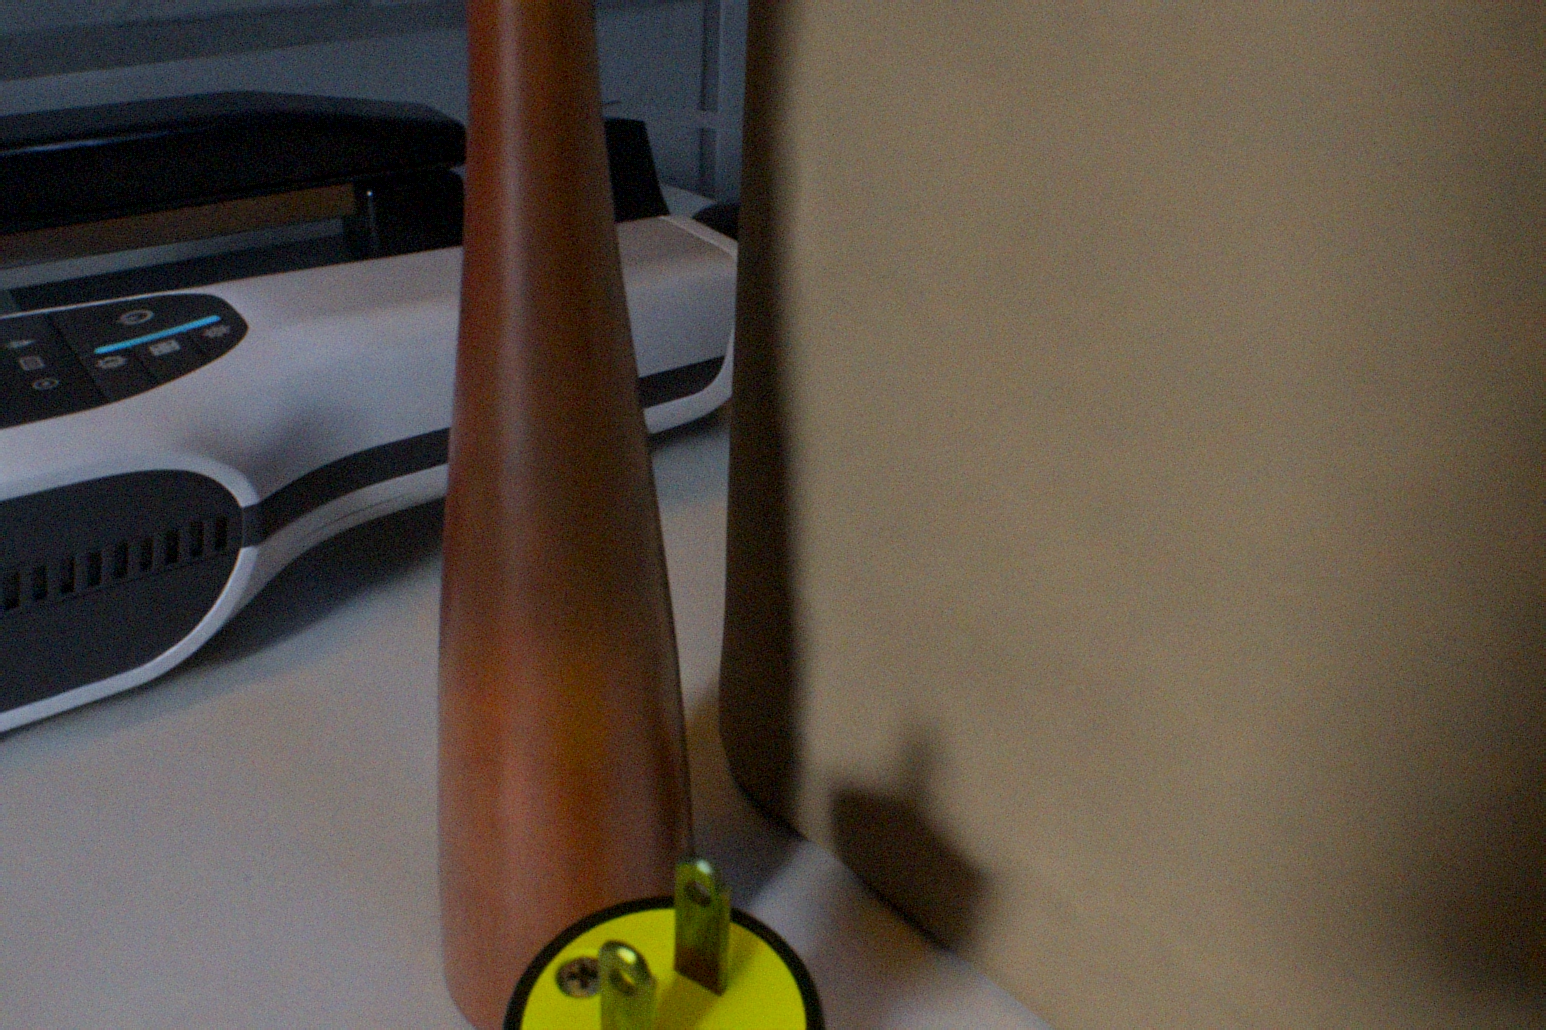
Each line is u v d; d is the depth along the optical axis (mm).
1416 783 120
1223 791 139
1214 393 123
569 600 135
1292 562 123
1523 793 112
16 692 201
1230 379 121
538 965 132
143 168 330
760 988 132
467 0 112
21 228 319
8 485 186
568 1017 127
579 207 120
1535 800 111
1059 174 127
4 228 316
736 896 194
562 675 139
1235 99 112
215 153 340
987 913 174
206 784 207
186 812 201
